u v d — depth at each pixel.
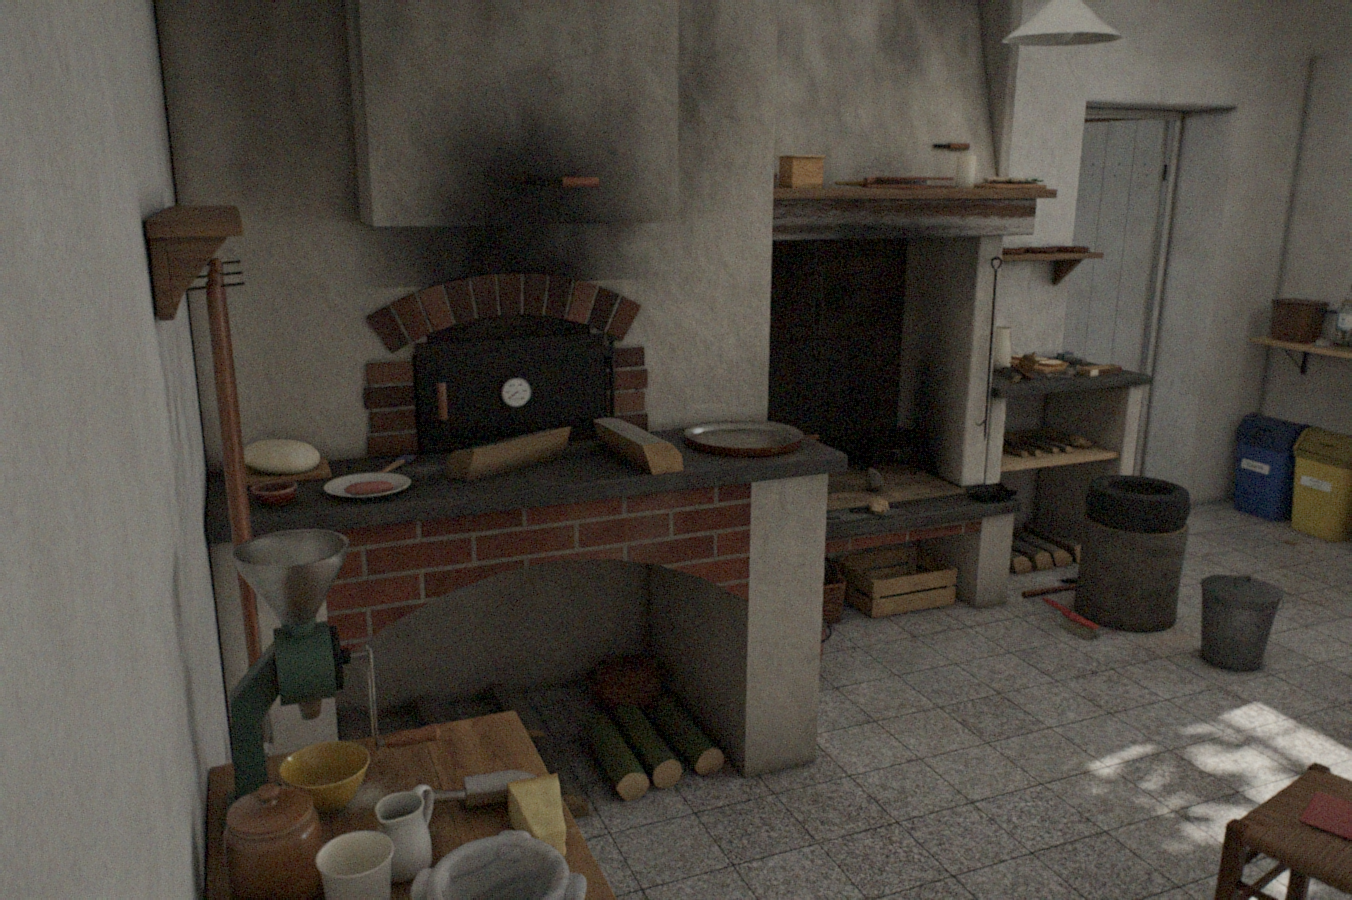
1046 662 3.876
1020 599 4.451
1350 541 5.181
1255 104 5.227
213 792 1.624
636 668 3.496
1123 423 4.708
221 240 1.547
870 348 4.666
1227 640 3.790
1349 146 5.170
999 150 4.111
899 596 4.270
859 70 3.925
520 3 2.455
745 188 3.083
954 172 4.064
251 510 2.396
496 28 2.448
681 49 2.912
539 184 2.522
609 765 3.067
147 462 1.226
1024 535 4.995
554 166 2.574
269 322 2.673
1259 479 5.494
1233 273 5.442
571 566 3.600
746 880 2.670
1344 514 5.117
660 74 2.622
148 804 0.927
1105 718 3.477
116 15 1.426
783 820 2.920
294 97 2.572
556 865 1.252
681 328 3.111
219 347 1.642
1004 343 4.664
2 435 0.530
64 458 0.697
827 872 2.702
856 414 4.721
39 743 0.542
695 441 2.924
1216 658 3.840
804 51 3.842
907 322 4.666
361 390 2.800
